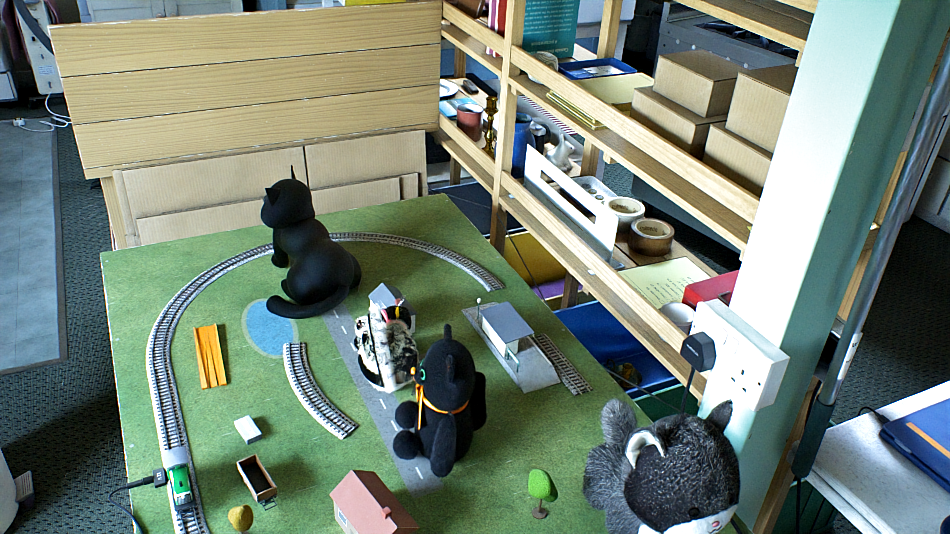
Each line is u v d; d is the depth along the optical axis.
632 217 1.811
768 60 2.608
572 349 1.419
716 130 1.296
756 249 1.016
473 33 1.910
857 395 2.437
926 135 0.837
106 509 1.920
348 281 1.460
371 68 2.047
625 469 0.975
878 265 0.934
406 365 1.250
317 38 1.941
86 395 2.254
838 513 2.033
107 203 1.953
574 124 1.565
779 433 1.147
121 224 1.997
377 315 1.259
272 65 1.926
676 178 1.371
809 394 1.484
